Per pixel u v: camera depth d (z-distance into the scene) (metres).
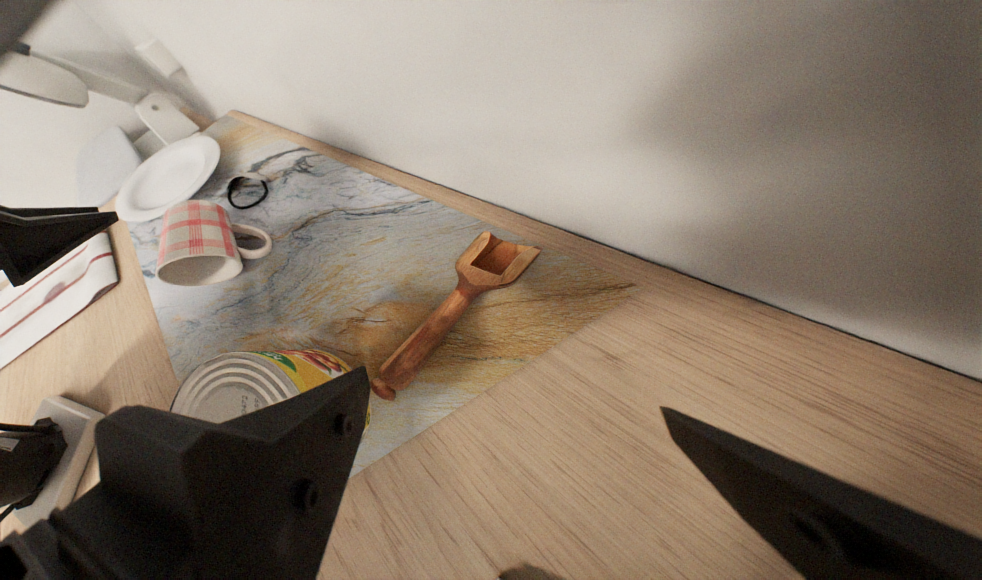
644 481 0.115
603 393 0.133
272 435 0.060
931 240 0.079
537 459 0.131
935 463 0.093
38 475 0.221
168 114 0.711
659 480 0.114
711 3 0.071
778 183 0.091
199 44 0.363
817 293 0.111
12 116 0.913
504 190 0.190
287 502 0.056
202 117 0.955
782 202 0.094
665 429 0.120
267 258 0.278
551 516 0.120
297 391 0.109
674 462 0.114
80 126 1.023
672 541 0.105
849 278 0.100
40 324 0.399
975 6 0.051
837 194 0.084
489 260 0.183
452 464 0.142
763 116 0.081
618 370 0.135
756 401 0.114
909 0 0.055
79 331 0.355
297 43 0.210
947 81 0.059
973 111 0.060
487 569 0.120
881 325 0.105
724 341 0.126
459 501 0.134
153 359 0.273
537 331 0.155
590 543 0.113
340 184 0.291
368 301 0.208
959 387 0.098
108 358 0.302
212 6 0.252
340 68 0.200
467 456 0.141
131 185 0.487
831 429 0.104
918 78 0.061
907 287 0.091
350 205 0.269
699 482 0.110
